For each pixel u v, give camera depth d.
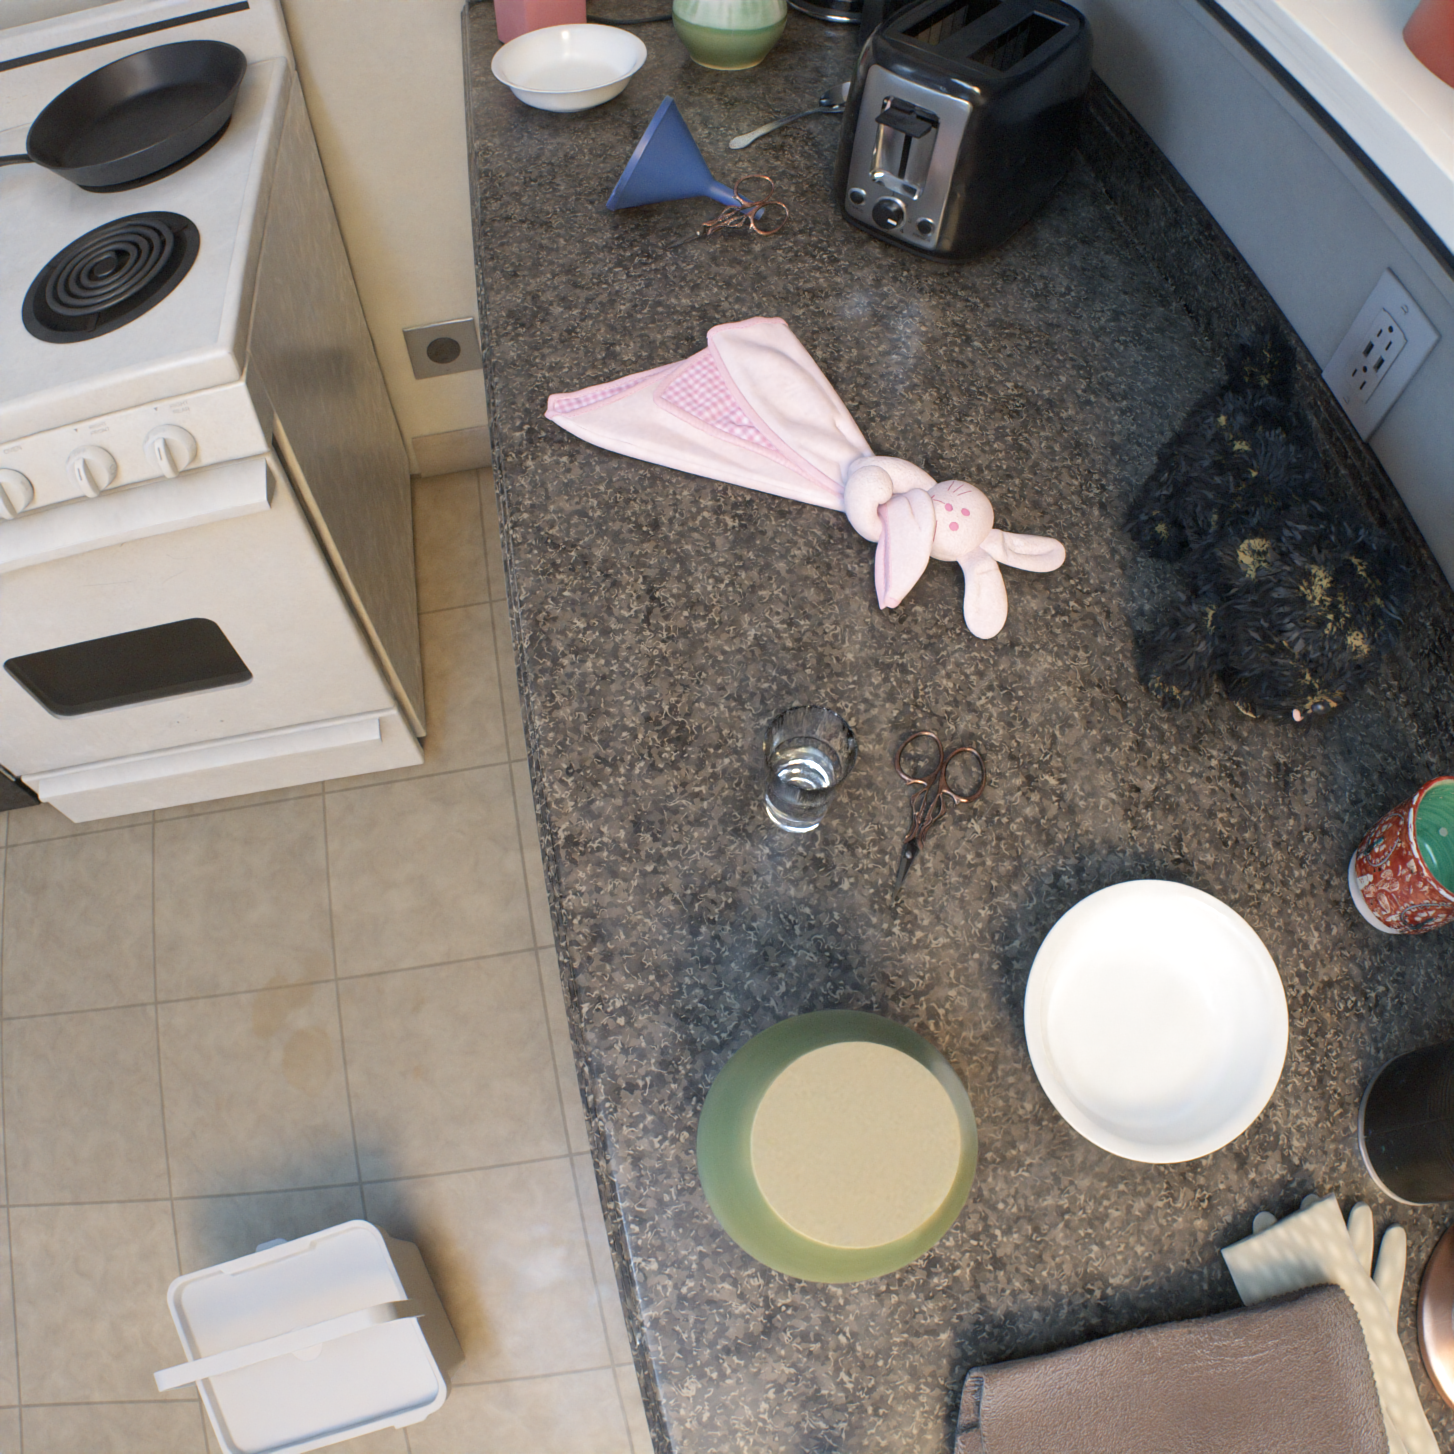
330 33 1.087
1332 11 0.325
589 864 0.609
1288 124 0.664
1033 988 0.536
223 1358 0.899
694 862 0.612
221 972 1.456
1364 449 0.680
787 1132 0.394
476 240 0.882
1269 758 0.655
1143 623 0.699
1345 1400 0.411
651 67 1.006
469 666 1.705
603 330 0.806
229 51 0.950
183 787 1.439
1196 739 0.660
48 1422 1.121
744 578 0.702
